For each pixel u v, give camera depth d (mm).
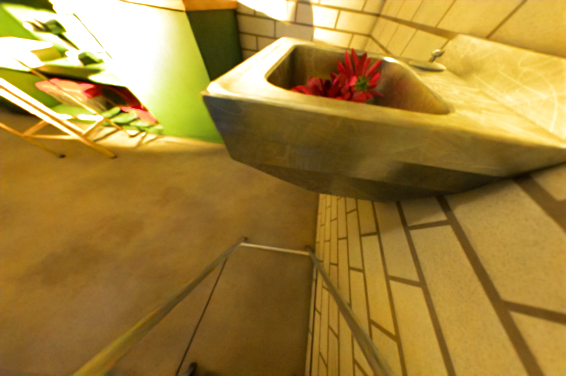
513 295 144
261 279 735
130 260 725
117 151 1141
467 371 161
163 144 1241
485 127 131
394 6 610
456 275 191
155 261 734
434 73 243
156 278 694
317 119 125
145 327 166
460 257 192
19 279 642
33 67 874
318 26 838
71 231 775
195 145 1275
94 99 1158
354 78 190
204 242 811
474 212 190
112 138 1221
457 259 194
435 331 198
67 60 983
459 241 197
